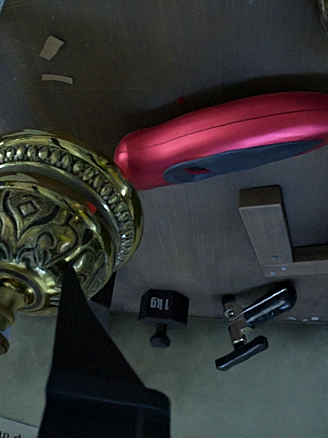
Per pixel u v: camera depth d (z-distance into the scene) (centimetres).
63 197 15.3
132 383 8.2
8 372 63.1
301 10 15.1
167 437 7.7
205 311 58.6
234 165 20.1
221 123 18.8
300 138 17.6
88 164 16.5
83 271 15.9
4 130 25.5
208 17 16.3
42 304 16.1
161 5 16.1
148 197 31.3
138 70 19.8
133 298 56.8
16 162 16.2
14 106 23.2
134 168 21.6
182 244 38.3
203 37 17.4
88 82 21.0
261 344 42.1
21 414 59.0
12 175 15.3
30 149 16.0
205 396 57.0
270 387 56.0
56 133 16.4
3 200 14.8
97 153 16.7
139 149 21.4
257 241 31.9
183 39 17.7
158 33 17.5
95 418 7.8
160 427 7.9
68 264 15.3
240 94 20.4
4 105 23.2
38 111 23.5
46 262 14.9
